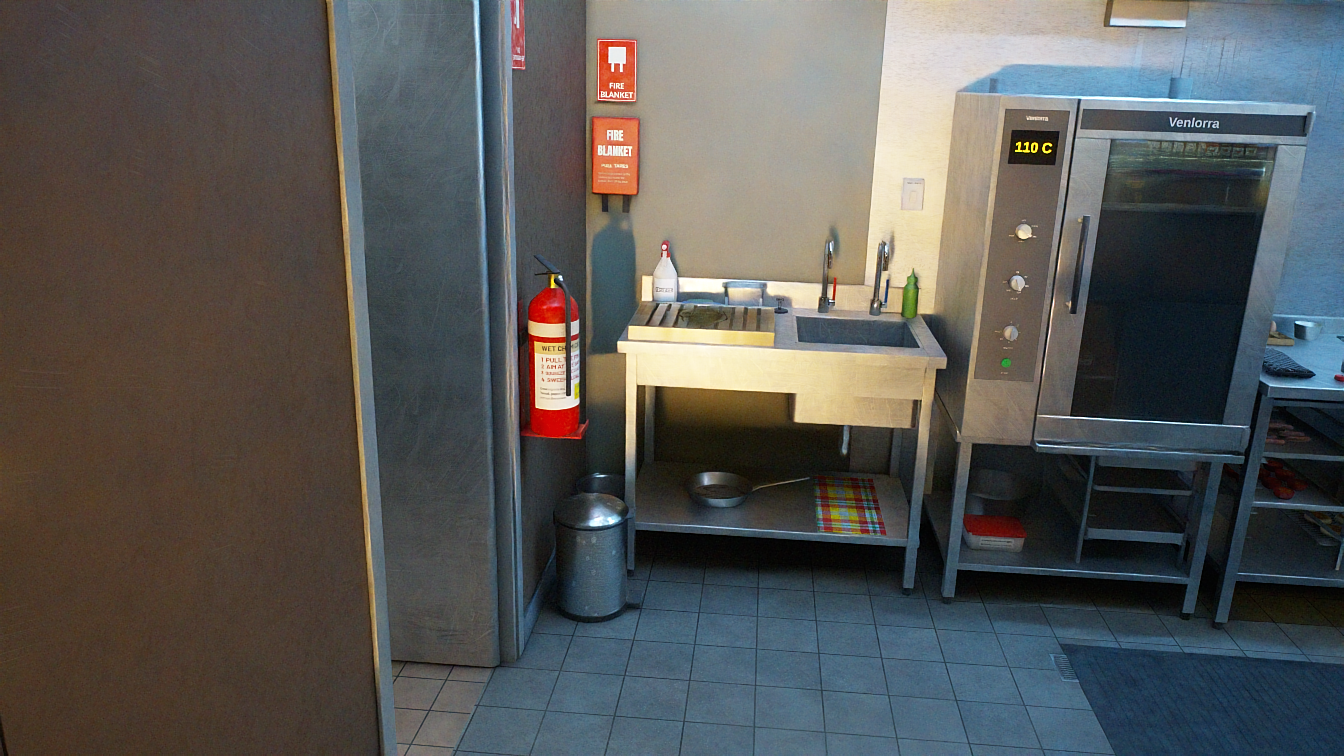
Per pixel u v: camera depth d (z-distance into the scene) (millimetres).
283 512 1487
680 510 3633
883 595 3511
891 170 3720
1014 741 2746
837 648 3173
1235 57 3509
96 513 1062
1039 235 2994
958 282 3361
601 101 3737
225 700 1348
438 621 2971
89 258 1030
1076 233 2985
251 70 1331
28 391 953
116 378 1083
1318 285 3709
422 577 2932
